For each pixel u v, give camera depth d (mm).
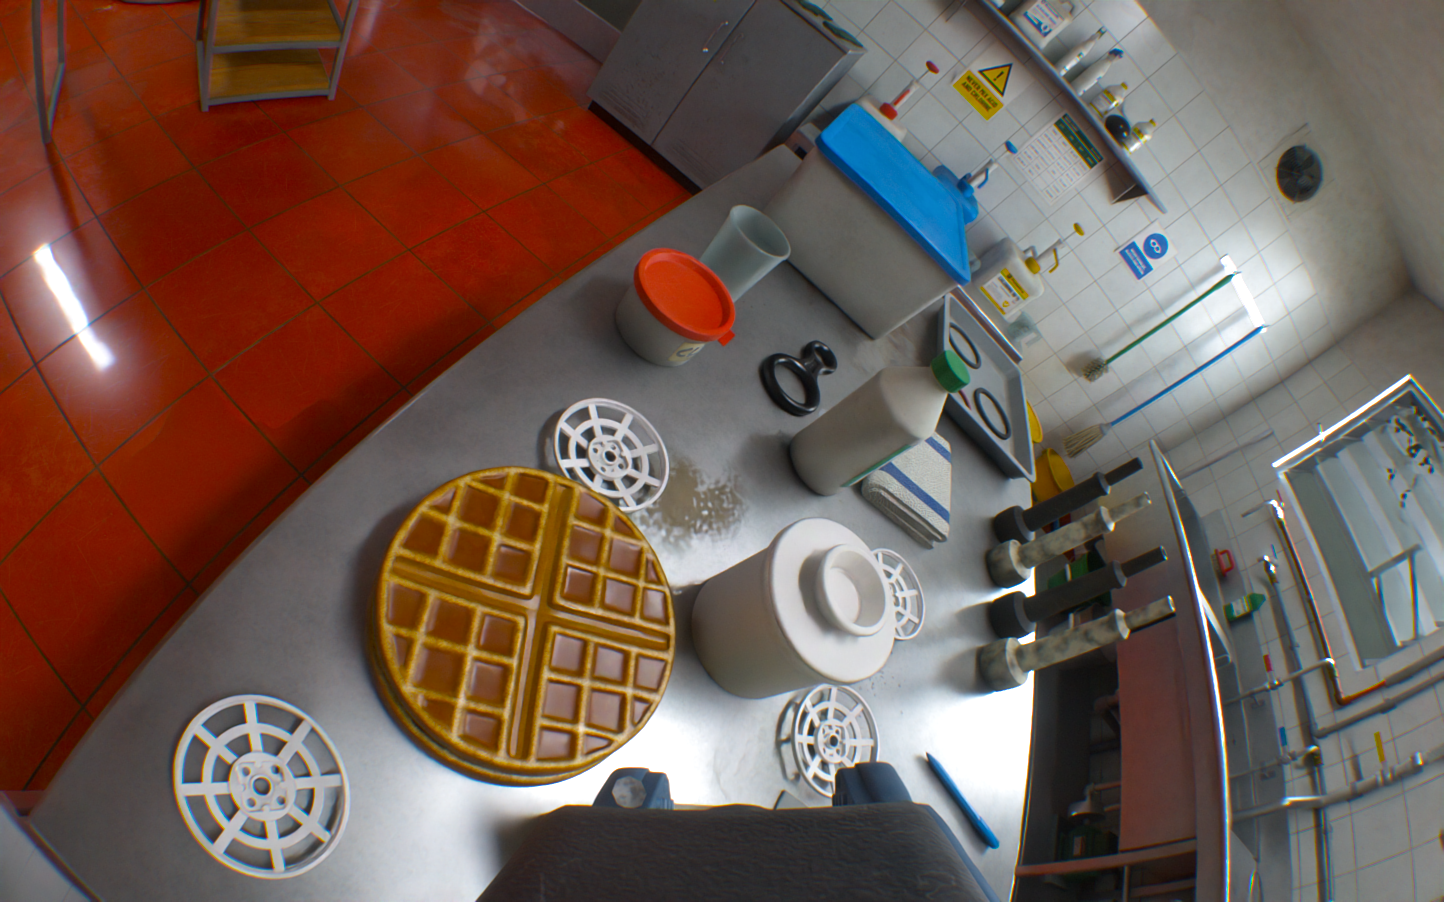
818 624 322
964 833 422
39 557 545
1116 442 2779
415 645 241
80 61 843
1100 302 2398
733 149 2186
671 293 470
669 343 468
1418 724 755
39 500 579
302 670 229
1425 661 823
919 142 2314
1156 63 1658
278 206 1202
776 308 659
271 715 208
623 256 543
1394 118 943
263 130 1257
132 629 636
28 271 659
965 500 706
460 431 354
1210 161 1781
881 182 660
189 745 173
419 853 216
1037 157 2136
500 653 266
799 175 649
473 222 1603
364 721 237
